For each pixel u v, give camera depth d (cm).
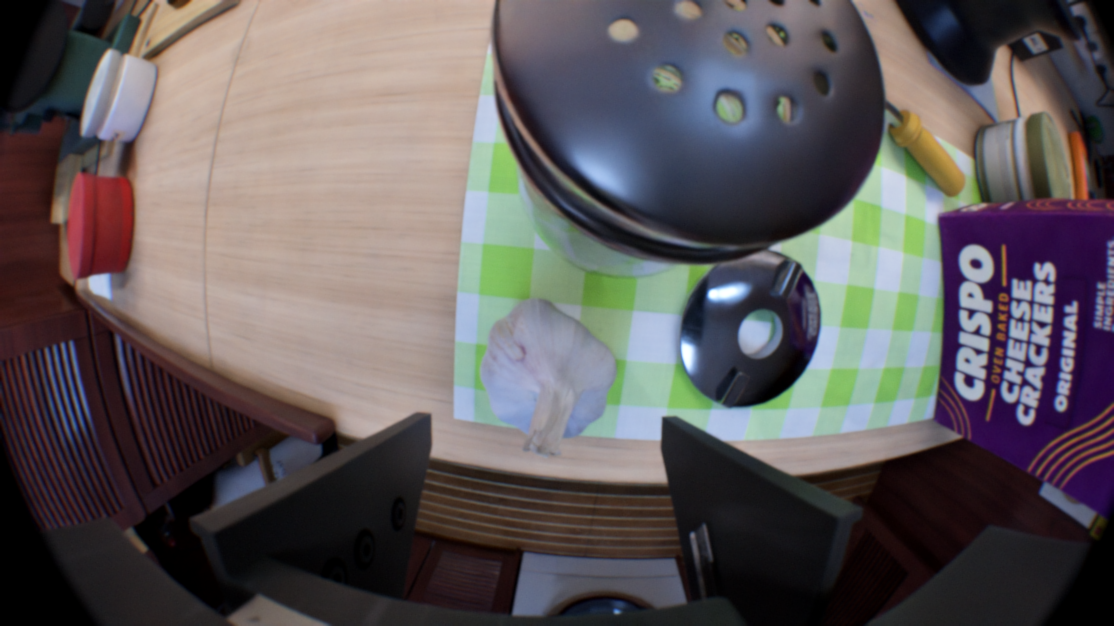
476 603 84.2
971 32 10.5
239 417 62.1
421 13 16.3
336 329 18.1
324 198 17.4
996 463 49.4
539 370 13.1
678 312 17.3
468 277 17.4
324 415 18.6
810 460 18.1
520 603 88.1
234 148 17.2
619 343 17.5
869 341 17.2
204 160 17.4
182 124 17.1
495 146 16.8
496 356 13.8
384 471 6.1
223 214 17.7
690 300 16.7
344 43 16.5
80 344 18.6
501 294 17.5
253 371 18.6
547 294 17.4
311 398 18.6
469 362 17.8
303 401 18.6
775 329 17.0
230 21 16.2
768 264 16.3
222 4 15.0
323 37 16.5
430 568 94.9
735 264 16.4
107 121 11.9
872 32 15.4
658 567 108.6
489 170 16.9
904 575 62.4
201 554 51.3
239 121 17.1
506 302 17.5
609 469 18.3
